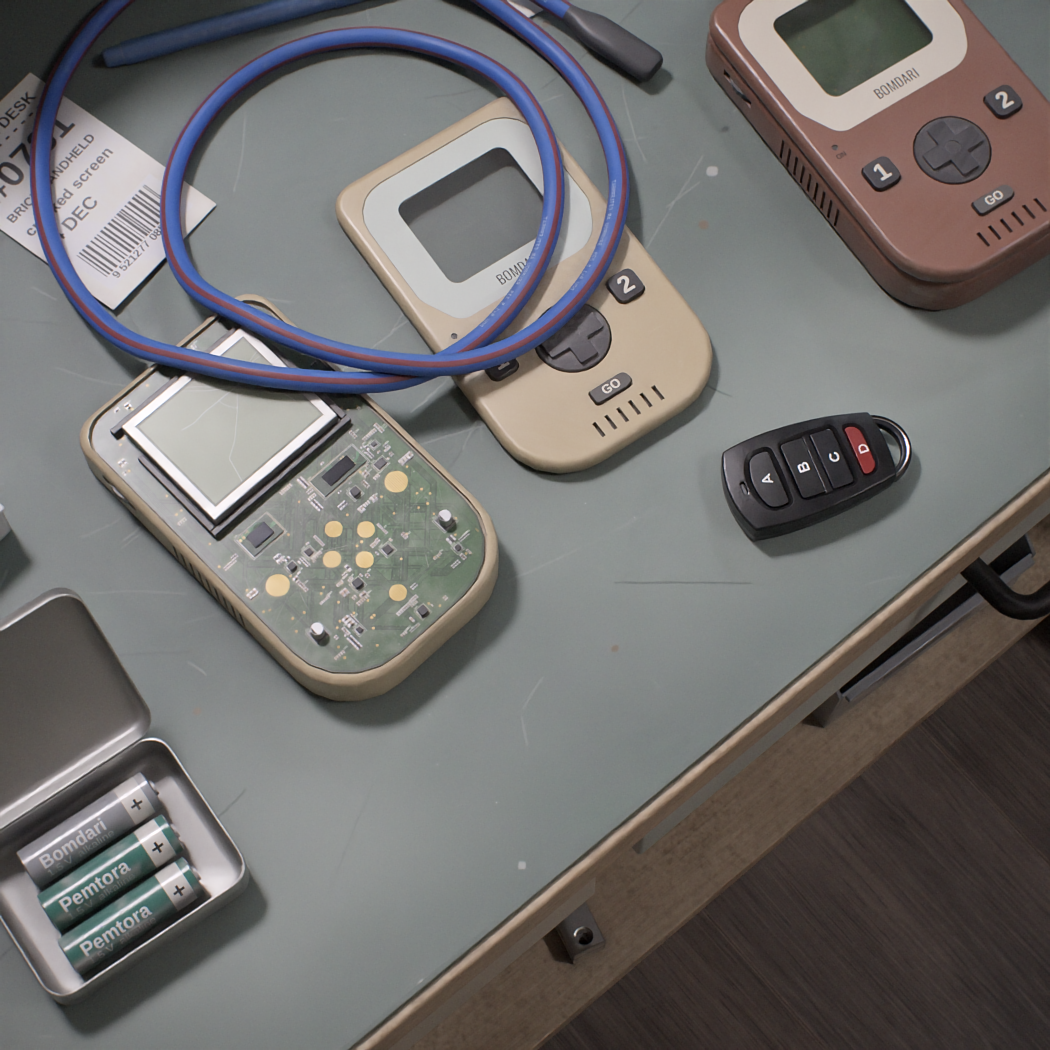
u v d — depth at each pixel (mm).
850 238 918
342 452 874
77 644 821
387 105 951
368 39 955
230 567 857
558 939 1423
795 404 902
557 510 886
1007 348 911
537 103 932
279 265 924
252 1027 815
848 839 1620
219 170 940
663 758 850
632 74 950
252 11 957
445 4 969
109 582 876
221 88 945
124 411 880
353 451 873
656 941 1422
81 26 957
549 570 877
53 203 934
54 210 932
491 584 863
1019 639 1507
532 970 1416
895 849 1617
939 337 912
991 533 887
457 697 859
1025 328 914
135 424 871
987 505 887
